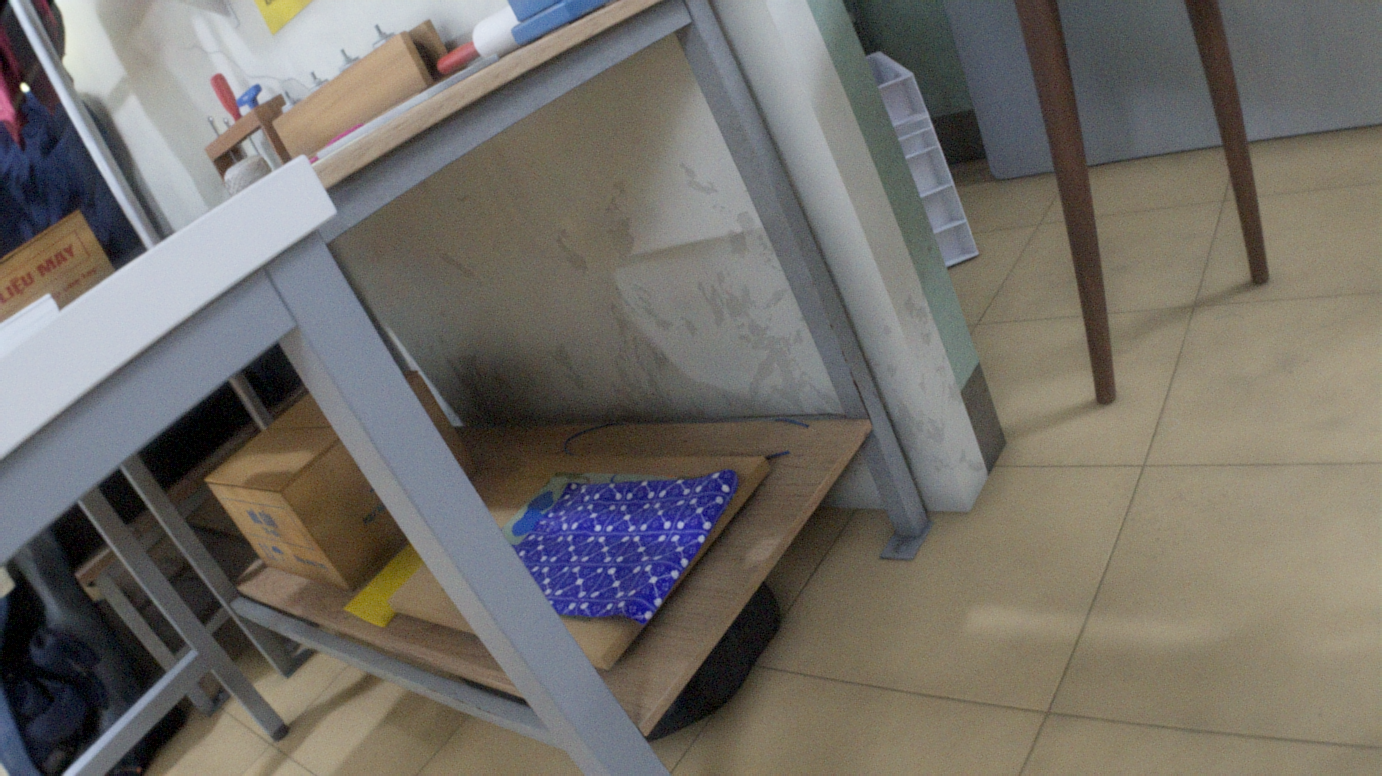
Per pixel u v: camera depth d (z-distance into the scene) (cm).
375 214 160.8
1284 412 109.1
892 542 124.7
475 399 178.6
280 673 165.3
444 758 125.5
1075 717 87.7
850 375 112.7
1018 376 145.7
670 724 108.5
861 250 108.3
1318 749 70.5
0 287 150.5
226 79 151.8
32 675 146.4
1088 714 87.2
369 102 127.4
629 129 116.7
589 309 142.8
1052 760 84.7
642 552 102.6
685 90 108.2
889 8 229.2
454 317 165.7
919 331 115.0
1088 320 122.4
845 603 119.0
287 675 164.5
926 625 109.0
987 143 218.7
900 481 119.9
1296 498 96.4
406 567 135.0
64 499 34.5
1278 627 83.8
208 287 39.0
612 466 126.2
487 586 51.0
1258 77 171.9
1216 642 86.4
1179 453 113.0
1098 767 81.4
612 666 95.0
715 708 110.1
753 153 101.0
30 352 32.8
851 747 98.0
